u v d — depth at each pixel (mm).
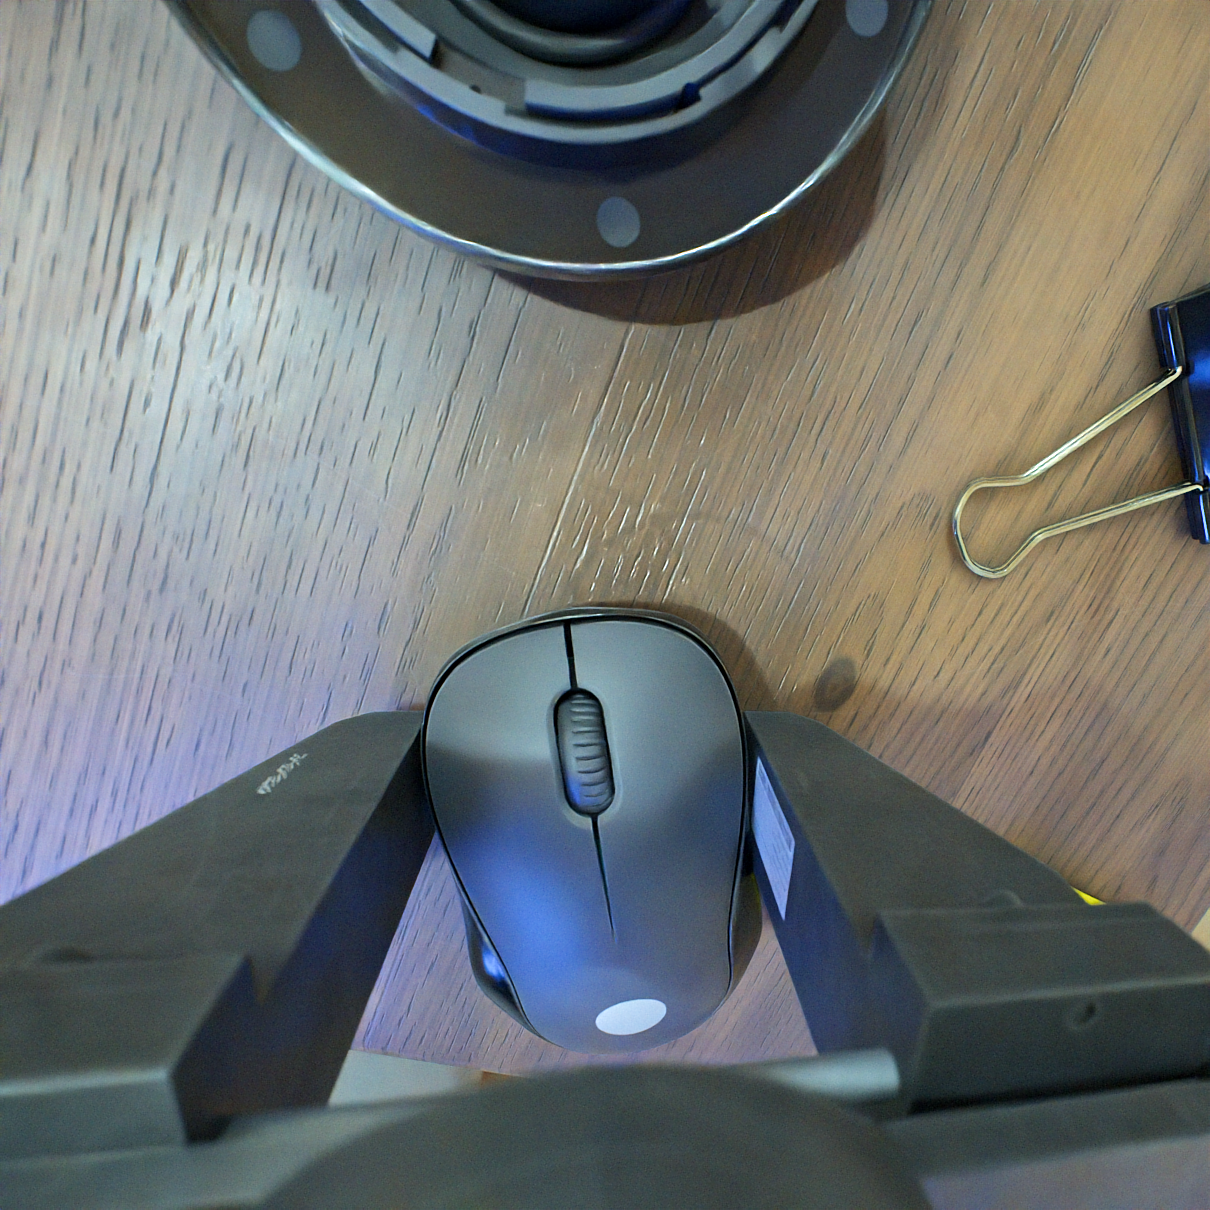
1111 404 144
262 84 87
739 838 130
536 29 95
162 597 121
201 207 105
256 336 112
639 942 117
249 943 72
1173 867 191
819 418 133
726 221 101
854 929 82
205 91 101
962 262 129
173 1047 53
